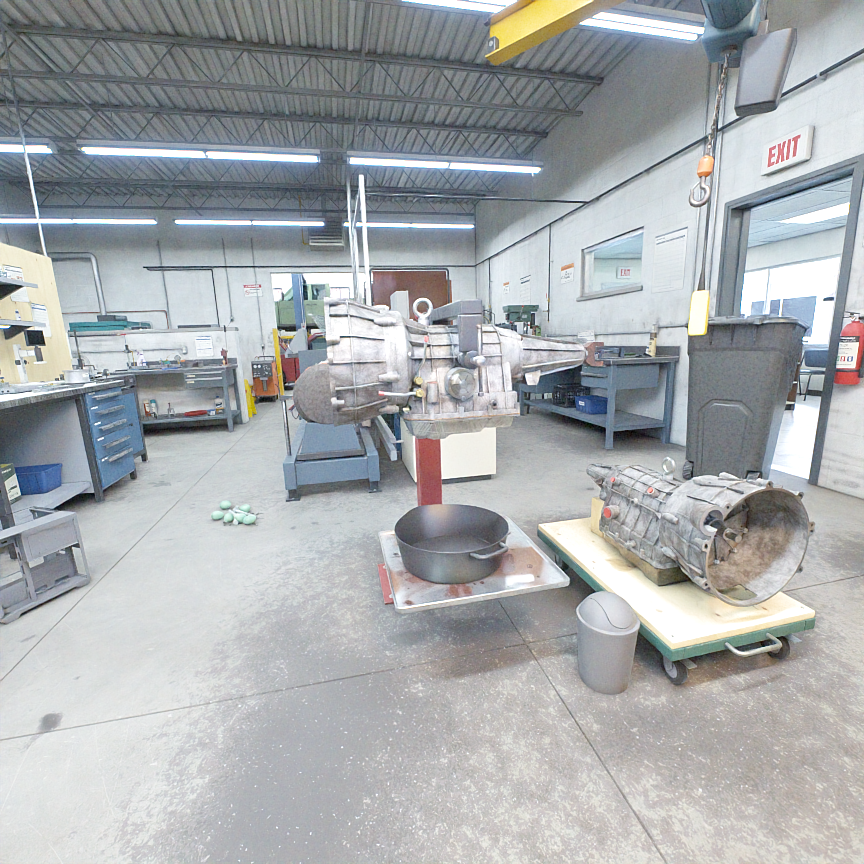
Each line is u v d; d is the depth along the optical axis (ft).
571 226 19.223
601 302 17.547
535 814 3.297
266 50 13.832
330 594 6.366
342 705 4.385
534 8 5.839
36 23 12.457
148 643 5.410
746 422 9.549
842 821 3.133
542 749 3.829
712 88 11.758
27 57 13.708
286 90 14.106
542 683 4.573
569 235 19.444
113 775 3.706
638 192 14.939
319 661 5.014
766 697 4.264
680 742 3.834
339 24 13.170
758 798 3.330
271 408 25.984
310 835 3.206
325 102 17.475
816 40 9.168
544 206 21.430
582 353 4.774
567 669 4.753
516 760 3.737
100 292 26.520
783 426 16.219
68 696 4.590
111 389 11.331
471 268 32.063
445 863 3.001
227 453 15.192
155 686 4.705
